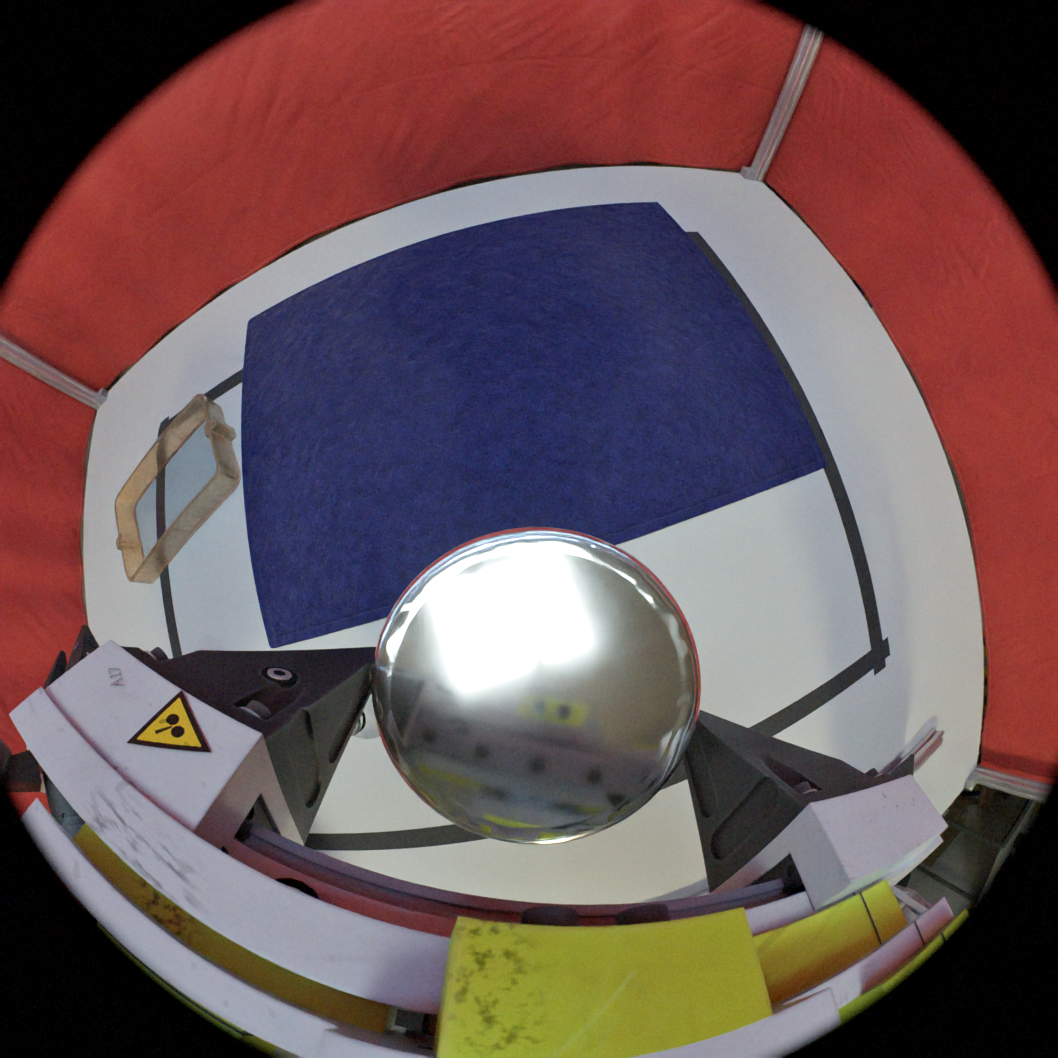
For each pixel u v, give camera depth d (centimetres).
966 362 20.6
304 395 30.6
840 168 22.0
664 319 30.7
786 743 7.9
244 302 34.1
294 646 27.5
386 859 24.2
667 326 30.5
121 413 33.0
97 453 32.3
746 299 31.6
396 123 23.5
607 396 29.5
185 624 27.9
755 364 29.8
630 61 18.5
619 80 21.7
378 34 10.8
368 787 25.5
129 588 28.7
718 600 27.2
